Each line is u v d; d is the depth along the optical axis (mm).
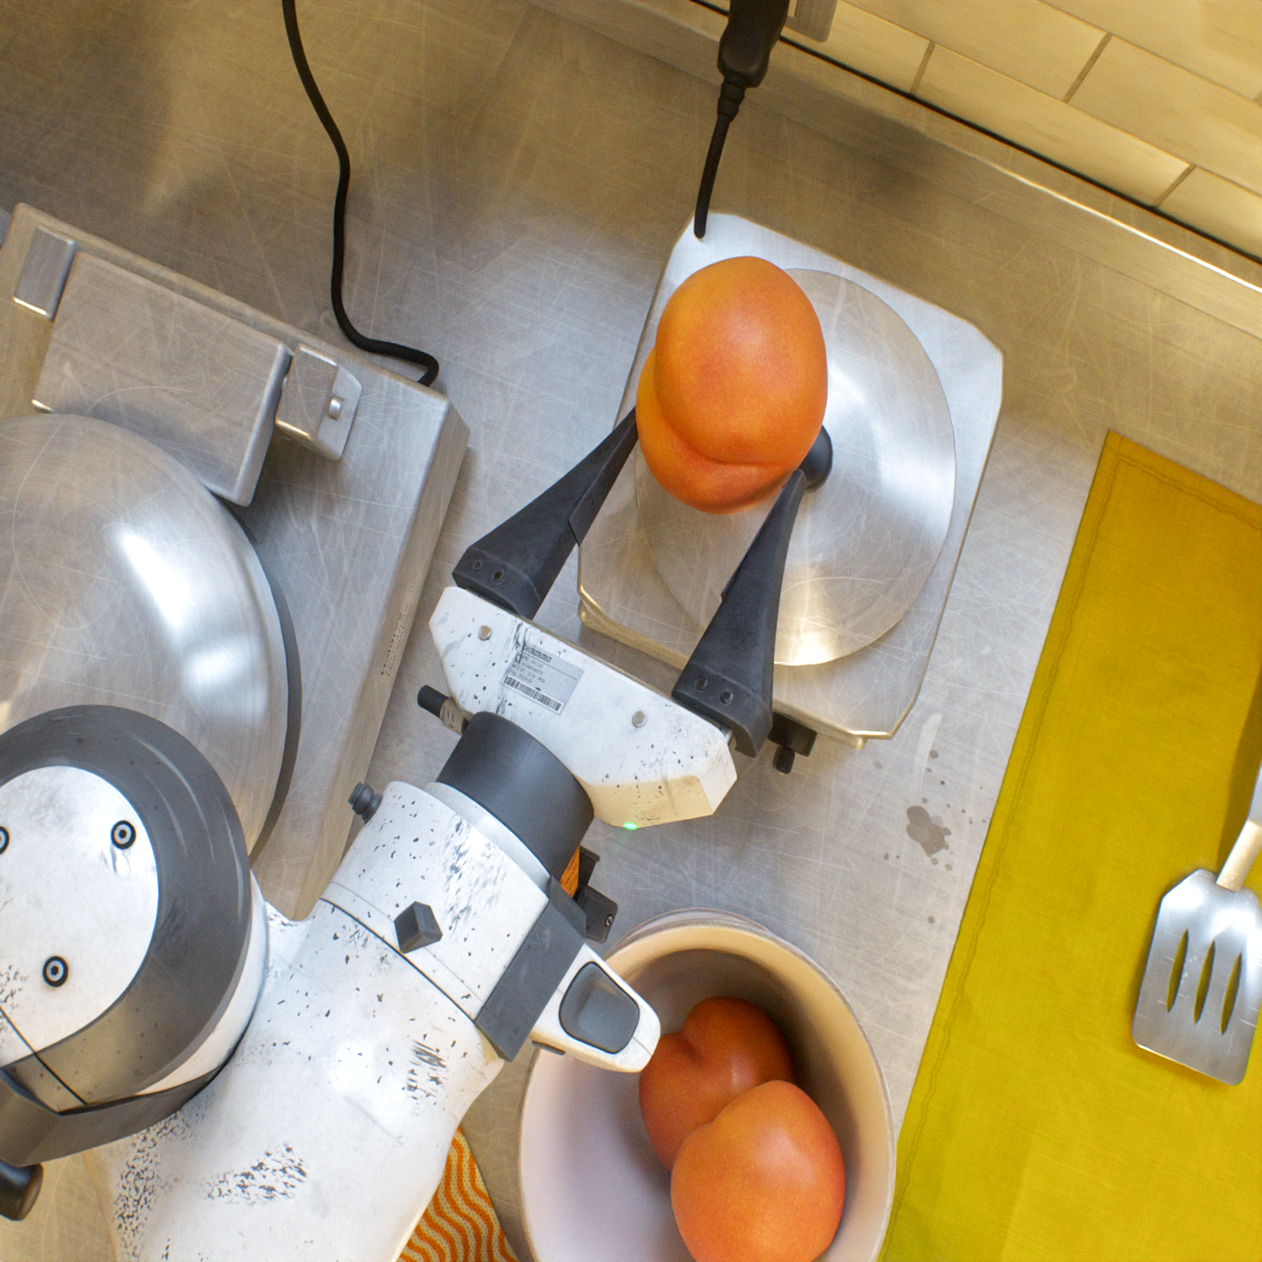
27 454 663
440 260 863
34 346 758
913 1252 842
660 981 824
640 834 852
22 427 673
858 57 794
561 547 602
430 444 754
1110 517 853
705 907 822
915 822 850
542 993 505
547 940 508
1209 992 835
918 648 688
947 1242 842
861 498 668
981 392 691
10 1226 849
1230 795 847
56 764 406
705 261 695
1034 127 779
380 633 754
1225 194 753
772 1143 678
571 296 861
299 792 750
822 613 671
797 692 688
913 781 851
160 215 866
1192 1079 843
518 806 522
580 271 862
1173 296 853
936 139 802
